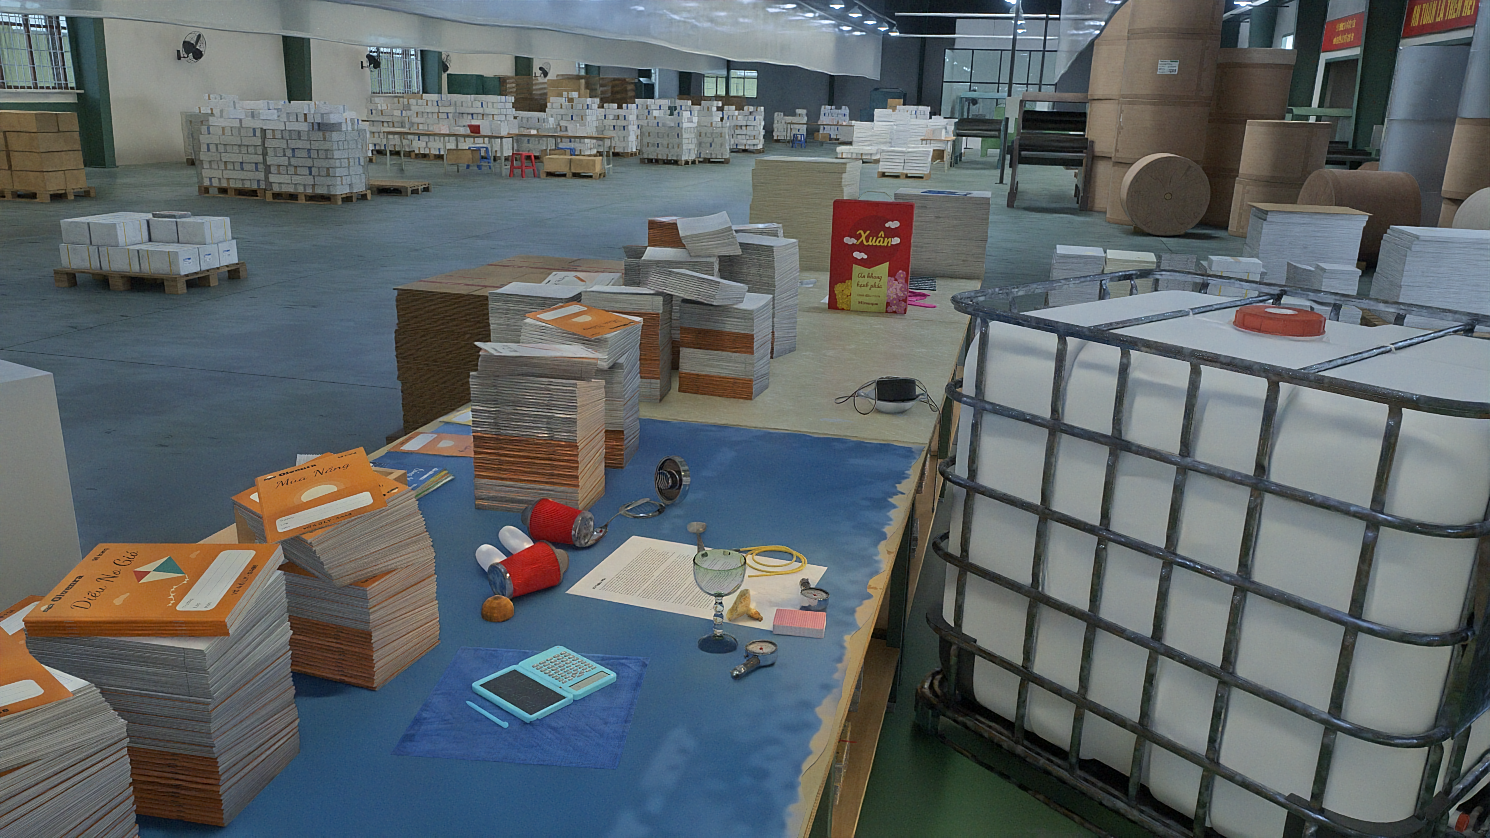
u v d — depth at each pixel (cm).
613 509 245.2
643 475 267.4
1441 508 196.5
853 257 475.2
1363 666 208.8
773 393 344.5
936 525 448.4
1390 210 1180.9
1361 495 203.7
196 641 131.6
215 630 131.9
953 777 281.9
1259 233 964.2
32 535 307.8
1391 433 195.7
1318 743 217.6
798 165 581.4
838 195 576.4
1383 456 197.4
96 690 108.7
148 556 143.7
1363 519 200.9
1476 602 202.1
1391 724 209.1
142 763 136.6
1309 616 214.9
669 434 300.0
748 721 164.0
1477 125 1131.5
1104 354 245.6
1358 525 205.0
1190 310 275.6
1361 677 209.5
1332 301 297.8
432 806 142.5
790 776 151.1
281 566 170.2
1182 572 234.7
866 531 237.2
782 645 187.0
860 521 242.7
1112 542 246.9
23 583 307.9
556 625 191.4
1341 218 934.5
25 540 306.4
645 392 329.6
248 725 140.4
